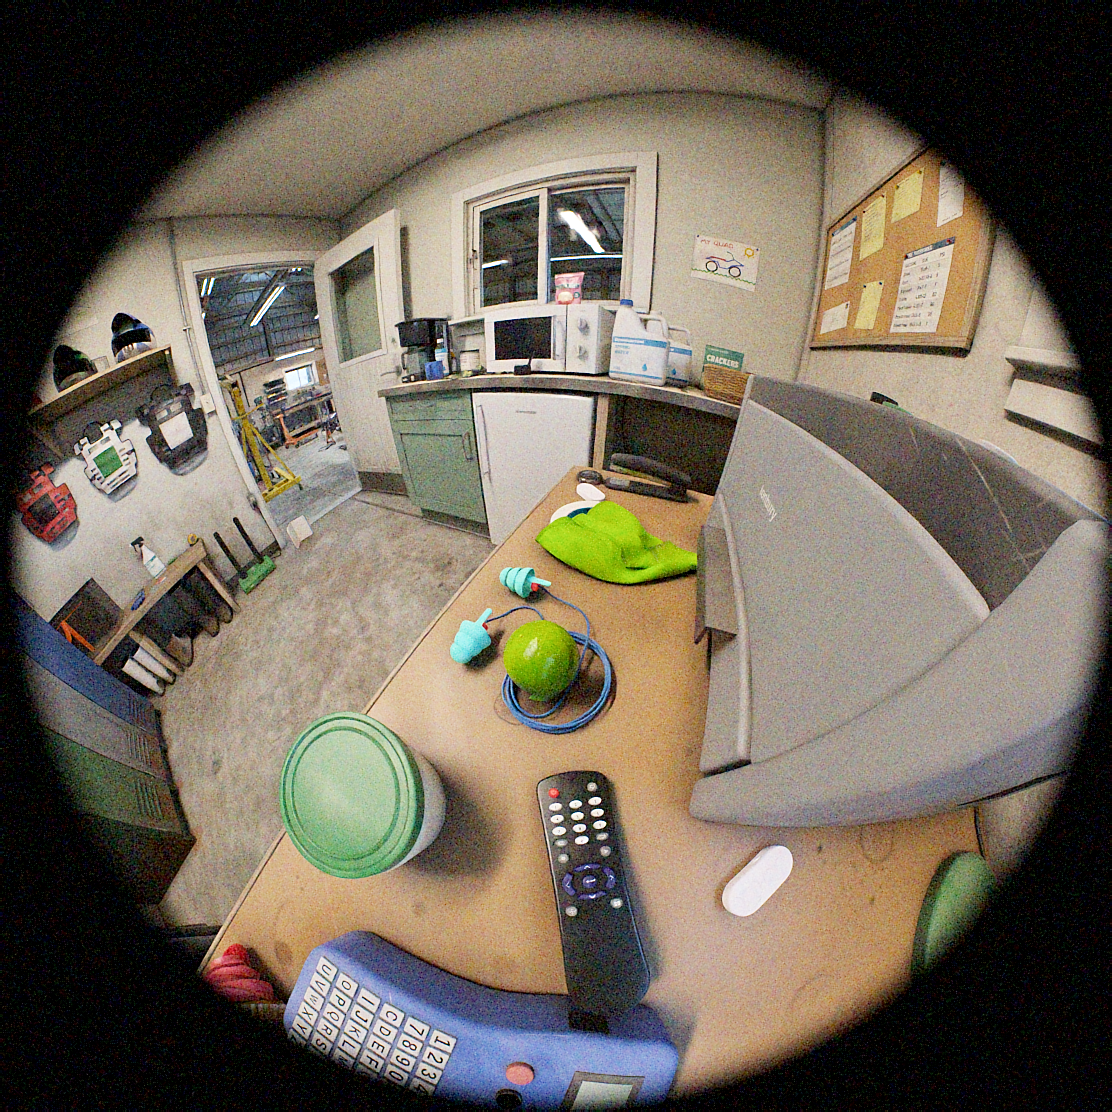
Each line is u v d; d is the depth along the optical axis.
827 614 0.081
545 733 0.178
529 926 0.072
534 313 0.750
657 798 0.139
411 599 1.200
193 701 0.515
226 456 0.889
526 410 0.925
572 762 0.162
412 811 0.085
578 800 0.133
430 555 1.442
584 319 0.711
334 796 0.080
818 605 0.089
